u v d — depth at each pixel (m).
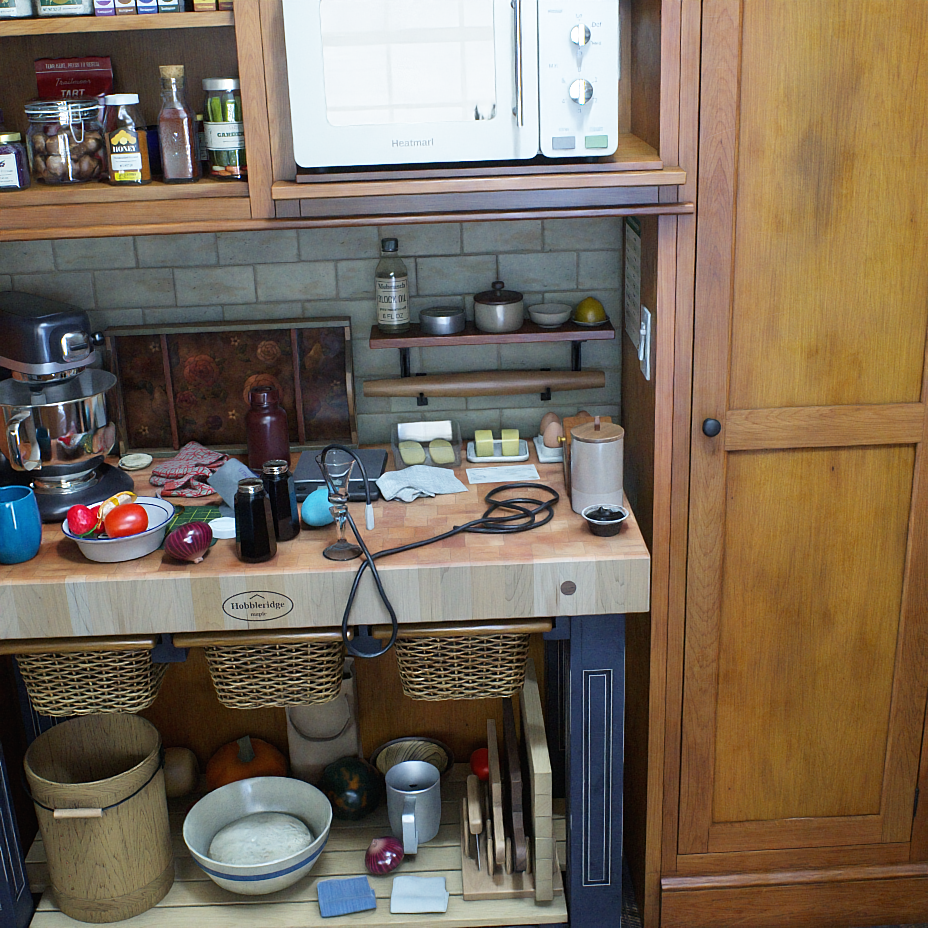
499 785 2.300
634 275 2.250
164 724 2.704
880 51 1.918
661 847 2.403
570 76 1.837
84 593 1.946
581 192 1.972
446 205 1.973
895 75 1.931
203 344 2.402
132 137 1.957
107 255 2.353
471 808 2.330
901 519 2.189
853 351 2.082
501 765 2.623
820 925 2.454
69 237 1.957
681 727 2.319
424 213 1.964
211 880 2.361
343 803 2.450
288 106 1.914
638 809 2.480
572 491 2.117
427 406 2.473
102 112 2.130
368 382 2.406
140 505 2.103
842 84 1.934
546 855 2.212
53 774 2.325
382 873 2.334
